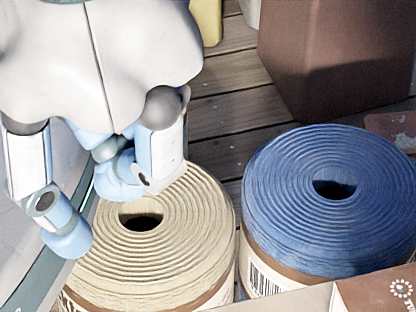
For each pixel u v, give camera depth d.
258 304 0.869
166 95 0.515
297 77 1.822
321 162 1.490
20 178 0.545
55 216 0.576
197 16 1.960
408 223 1.416
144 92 0.508
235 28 2.053
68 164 0.686
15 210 0.660
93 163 0.723
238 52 2.007
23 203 0.556
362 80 1.842
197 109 1.905
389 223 1.414
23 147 0.530
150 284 1.351
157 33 0.497
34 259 0.654
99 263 1.370
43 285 0.676
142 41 0.496
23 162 0.537
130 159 0.577
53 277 0.689
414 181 1.466
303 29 1.747
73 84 0.490
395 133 1.705
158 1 0.497
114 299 1.361
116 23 0.489
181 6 0.508
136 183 0.580
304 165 1.485
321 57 1.773
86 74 0.489
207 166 1.813
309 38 1.747
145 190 0.610
